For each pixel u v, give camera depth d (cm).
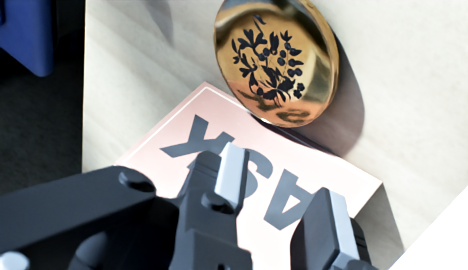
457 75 27.0
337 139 33.3
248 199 32.7
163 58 40.7
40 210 10.4
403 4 27.3
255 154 34.6
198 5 36.3
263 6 31.2
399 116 30.0
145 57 42.1
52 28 63.6
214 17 35.8
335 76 30.4
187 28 37.8
